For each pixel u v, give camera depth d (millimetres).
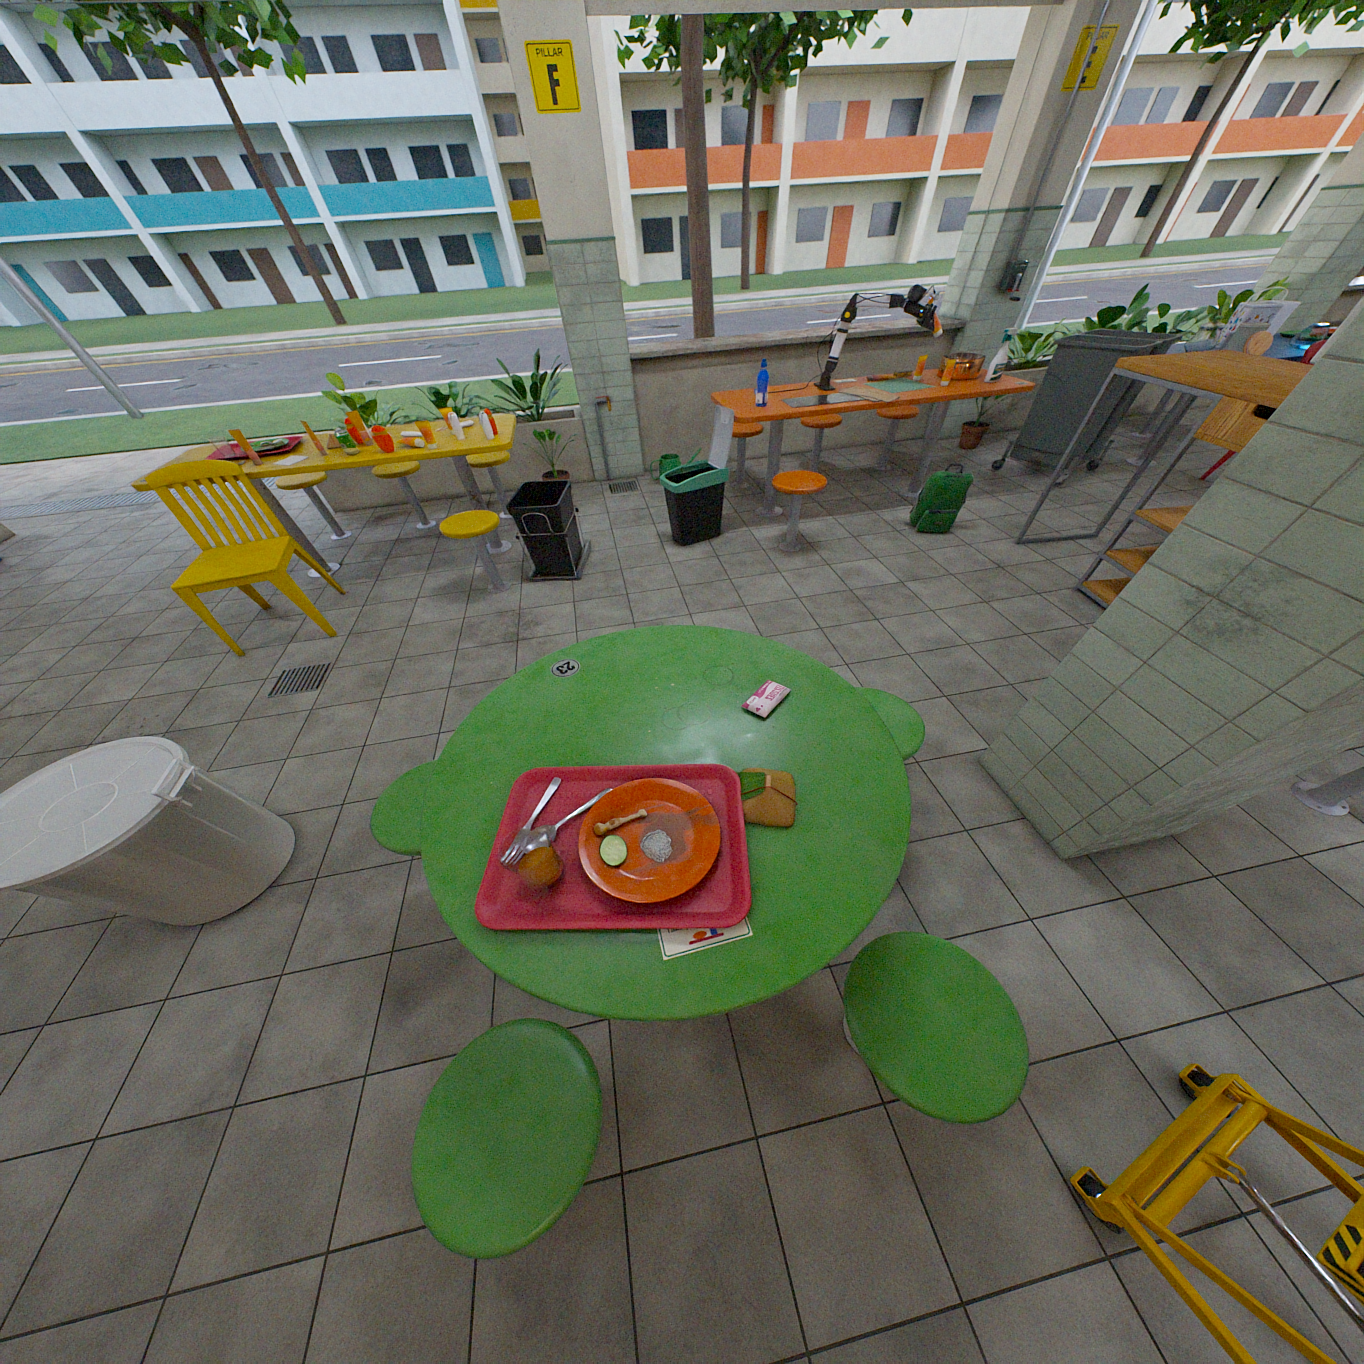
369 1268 914
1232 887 1338
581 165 2541
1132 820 1199
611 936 662
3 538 3584
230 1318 879
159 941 1381
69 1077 1157
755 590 2568
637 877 709
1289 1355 795
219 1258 933
